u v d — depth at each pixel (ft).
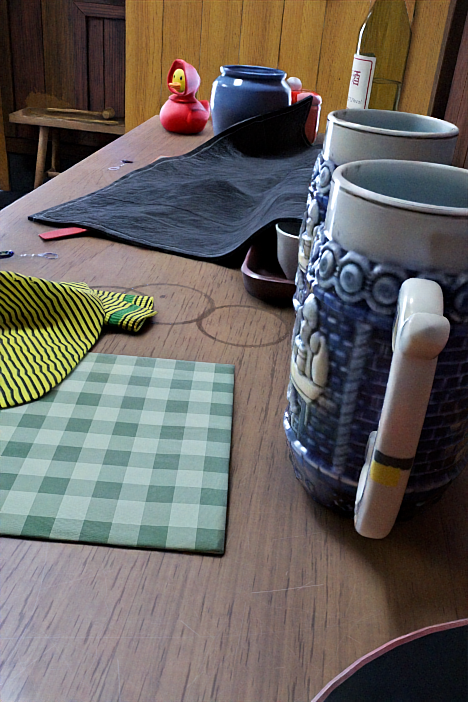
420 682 0.374
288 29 6.954
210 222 2.114
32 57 10.793
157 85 7.536
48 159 11.537
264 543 0.937
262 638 0.800
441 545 0.961
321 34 6.899
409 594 0.877
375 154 1.176
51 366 1.278
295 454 0.986
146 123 3.536
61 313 1.416
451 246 0.764
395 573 0.907
